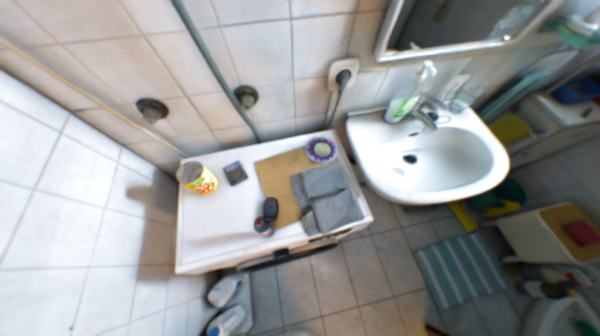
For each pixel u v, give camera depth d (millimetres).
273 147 683
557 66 725
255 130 634
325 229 540
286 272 1249
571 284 1046
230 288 930
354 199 576
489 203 1320
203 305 895
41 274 363
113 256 510
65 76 399
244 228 551
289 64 482
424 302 1177
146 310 579
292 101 596
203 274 947
